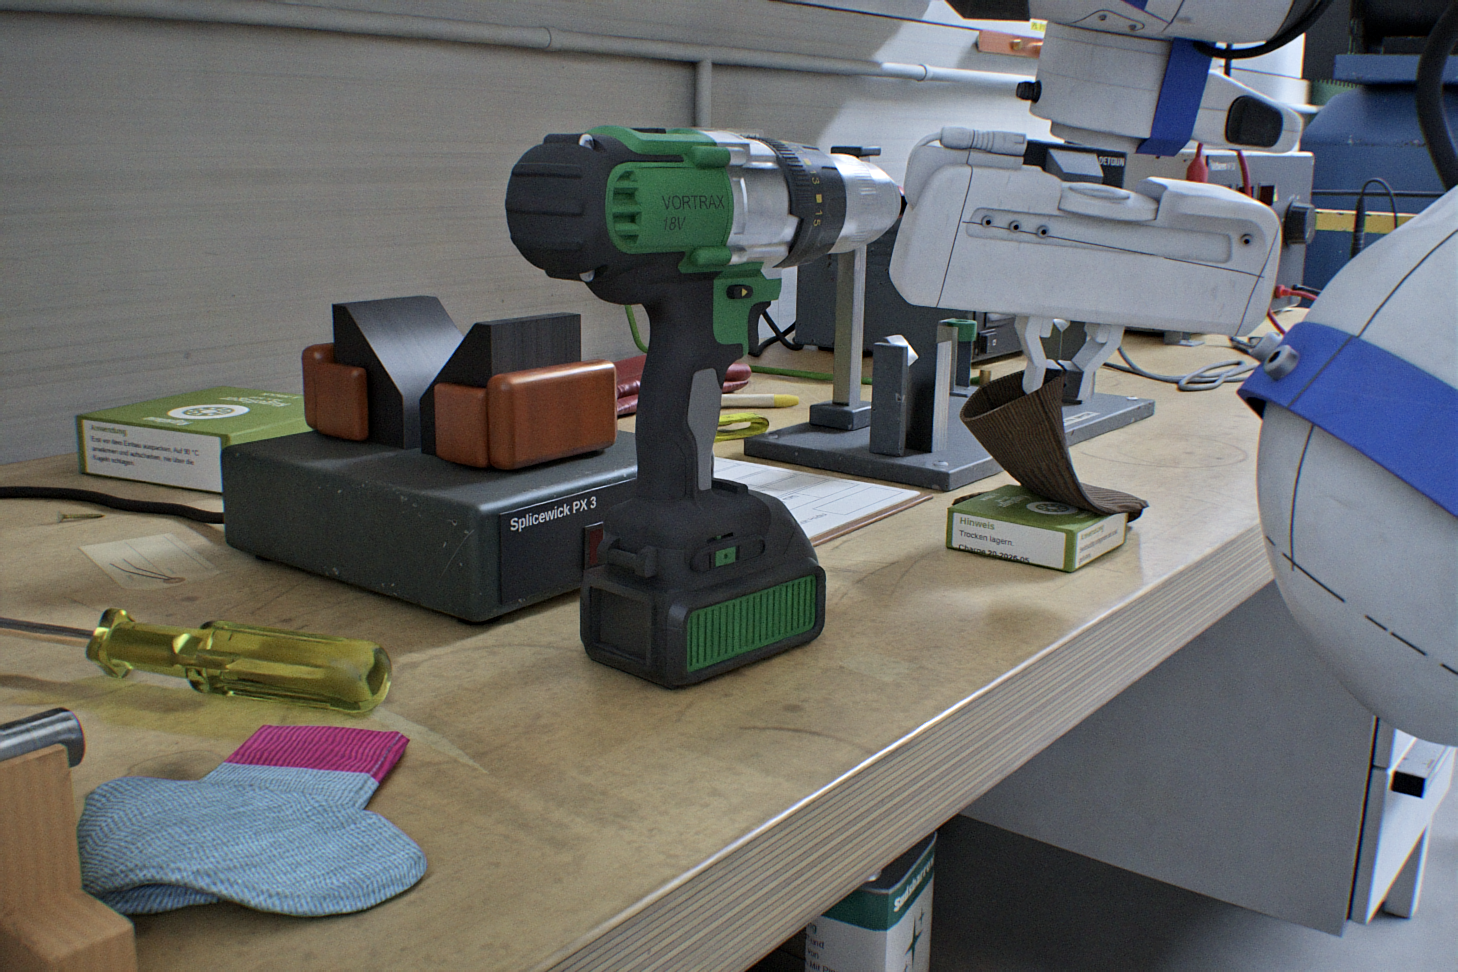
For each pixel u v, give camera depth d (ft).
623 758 1.713
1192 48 2.191
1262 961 6.244
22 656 2.018
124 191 3.397
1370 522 0.772
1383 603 0.777
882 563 2.523
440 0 4.063
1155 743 5.563
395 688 1.922
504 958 1.294
